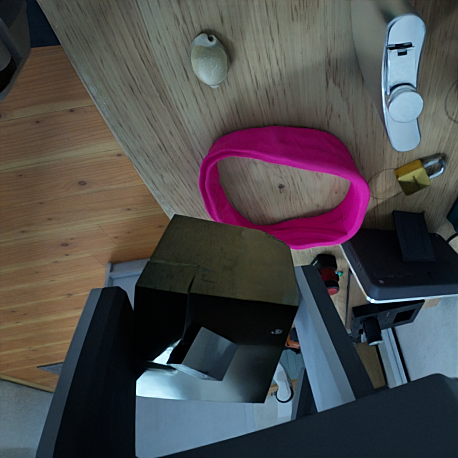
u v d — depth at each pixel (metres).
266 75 0.238
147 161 0.260
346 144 0.323
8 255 1.166
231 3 0.188
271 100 0.257
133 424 0.073
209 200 0.281
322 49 0.236
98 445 0.051
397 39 0.159
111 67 0.189
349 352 0.082
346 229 0.379
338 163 0.287
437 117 0.331
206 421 1.231
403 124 0.208
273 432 0.051
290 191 0.352
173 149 0.260
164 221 1.383
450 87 0.304
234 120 0.260
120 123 0.223
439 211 0.487
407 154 0.364
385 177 0.384
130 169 1.108
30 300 1.451
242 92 0.242
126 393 0.072
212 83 0.212
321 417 0.055
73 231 1.224
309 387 0.141
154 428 1.169
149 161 0.260
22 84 0.723
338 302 0.655
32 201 1.027
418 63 0.174
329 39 0.231
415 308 0.720
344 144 0.322
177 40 0.194
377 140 0.332
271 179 0.329
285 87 0.252
